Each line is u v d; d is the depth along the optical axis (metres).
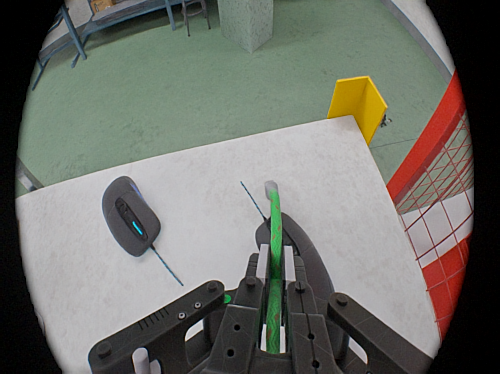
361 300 0.157
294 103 1.570
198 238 0.189
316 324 0.068
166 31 2.218
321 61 1.775
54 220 0.208
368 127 0.220
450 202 0.493
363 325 0.072
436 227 0.470
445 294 0.358
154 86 1.795
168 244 0.189
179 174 0.221
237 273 0.174
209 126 1.532
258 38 1.864
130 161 1.449
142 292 0.172
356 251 0.174
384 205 0.189
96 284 0.176
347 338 0.081
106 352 0.060
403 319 0.147
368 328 0.071
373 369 0.064
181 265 0.180
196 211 0.201
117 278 0.178
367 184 0.200
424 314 0.146
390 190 0.390
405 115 1.456
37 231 0.204
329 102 1.552
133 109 1.688
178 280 0.173
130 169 0.229
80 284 0.177
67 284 0.177
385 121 1.441
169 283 0.174
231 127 1.512
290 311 0.081
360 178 0.203
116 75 1.942
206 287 0.095
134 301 0.169
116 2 2.418
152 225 0.186
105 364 0.057
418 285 0.156
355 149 0.219
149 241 0.182
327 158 0.216
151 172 0.225
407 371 0.053
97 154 1.509
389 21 2.067
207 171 0.220
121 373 0.060
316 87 1.632
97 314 0.165
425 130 0.287
